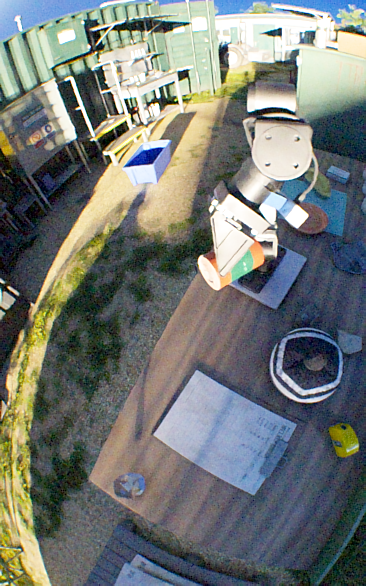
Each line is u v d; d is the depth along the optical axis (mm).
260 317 651
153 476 434
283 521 361
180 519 370
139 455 463
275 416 508
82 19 1349
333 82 975
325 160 1066
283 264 722
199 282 720
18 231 2143
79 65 1924
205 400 537
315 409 512
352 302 657
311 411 511
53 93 1615
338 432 425
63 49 1440
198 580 560
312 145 1407
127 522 832
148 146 2574
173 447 474
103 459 449
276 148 208
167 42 2994
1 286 1313
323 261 738
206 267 374
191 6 2415
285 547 314
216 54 3634
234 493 412
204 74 3982
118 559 594
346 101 1042
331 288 686
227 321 650
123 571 467
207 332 636
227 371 578
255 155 214
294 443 470
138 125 3257
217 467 447
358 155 1308
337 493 387
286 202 321
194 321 654
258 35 6813
